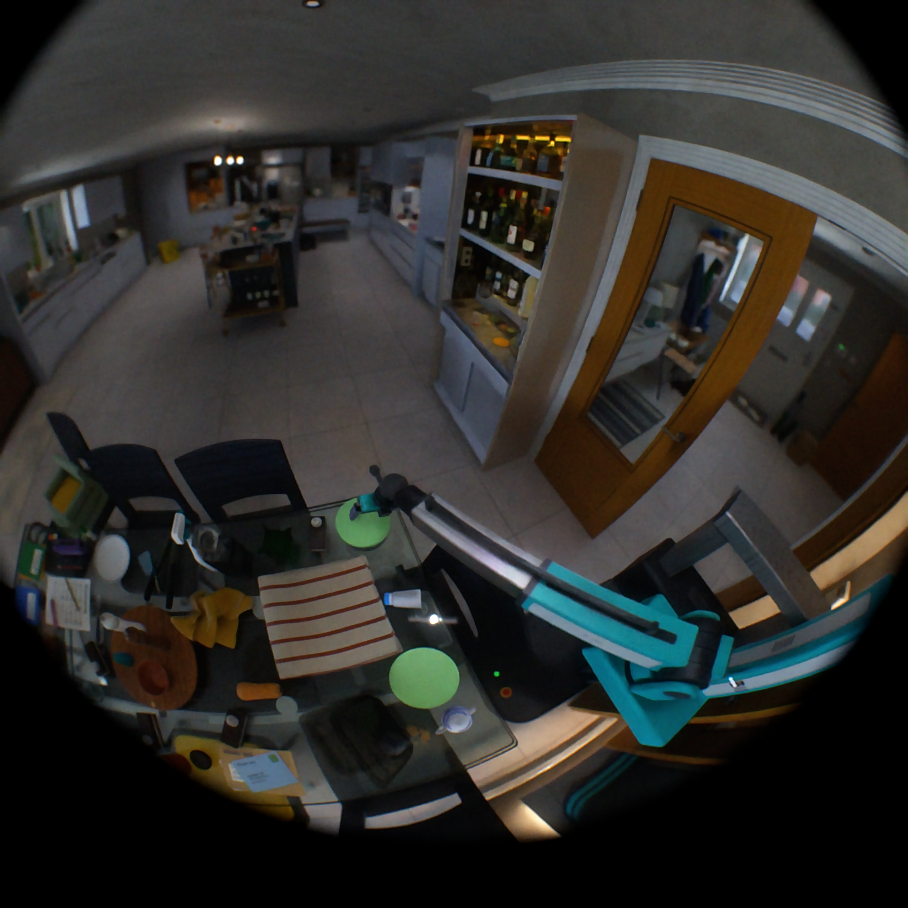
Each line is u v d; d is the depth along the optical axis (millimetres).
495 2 575
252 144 5426
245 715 272
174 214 4983
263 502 1525
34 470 835
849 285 1458
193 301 3483
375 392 2522
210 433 1844
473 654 703
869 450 1052
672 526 1577
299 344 2955
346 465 1883
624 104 948
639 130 939
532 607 430
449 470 1963
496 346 1727
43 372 1484
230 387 2284
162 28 361
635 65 747
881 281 982
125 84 607
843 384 1628
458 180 1699
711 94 593
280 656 462
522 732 602
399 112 2907
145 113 1182
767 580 255
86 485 701
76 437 752
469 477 1928
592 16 525
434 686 441
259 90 1533
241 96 1584
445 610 876
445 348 2396
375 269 4972
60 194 1822
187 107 1449
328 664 489
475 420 2098
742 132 558
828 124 254
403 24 787
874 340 1178
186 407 1982
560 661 785
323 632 570
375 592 709
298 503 1121
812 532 458
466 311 2057
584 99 1124
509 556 478
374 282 4492
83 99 470
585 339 1495
